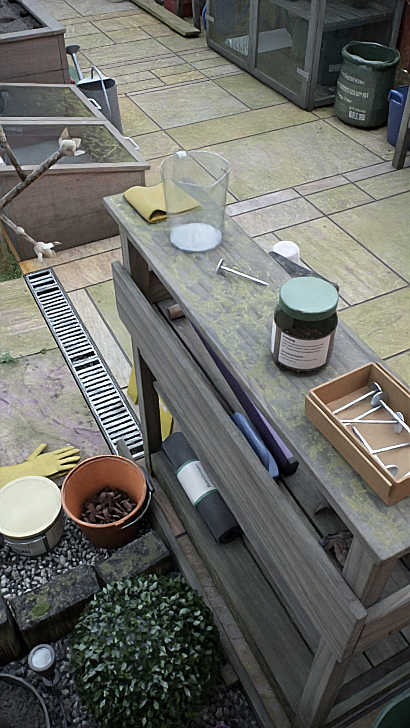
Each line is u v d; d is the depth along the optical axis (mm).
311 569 901
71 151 302
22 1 3539
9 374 2174
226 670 1379
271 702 1440
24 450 1936
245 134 3555
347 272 2618
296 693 1343
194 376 1131
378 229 2851
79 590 1421
